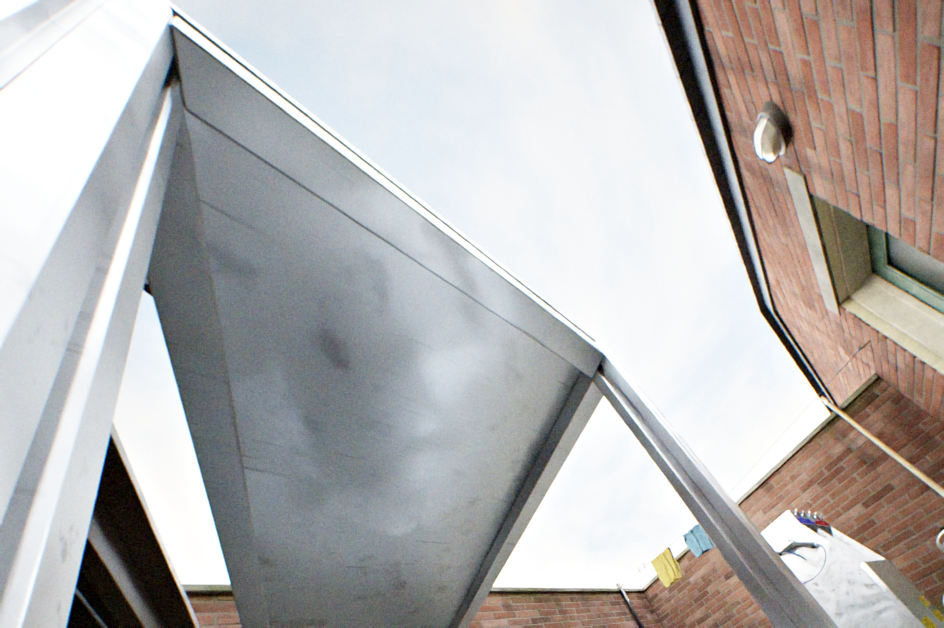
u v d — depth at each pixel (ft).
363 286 1.133
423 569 2.459
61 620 0.209
